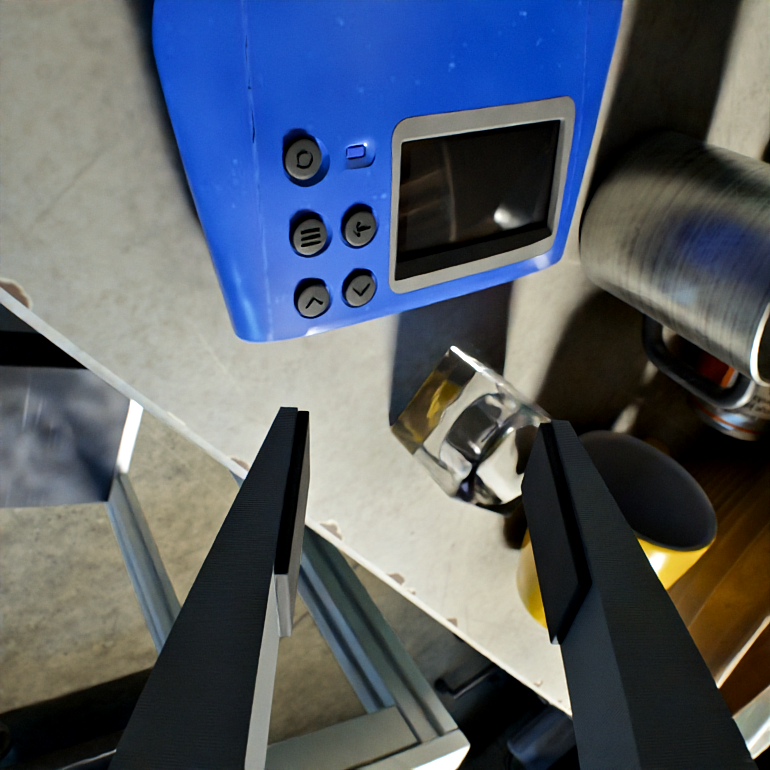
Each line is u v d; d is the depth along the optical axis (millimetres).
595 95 225
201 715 76
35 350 924
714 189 257
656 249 271
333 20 164
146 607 985
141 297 210
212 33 154
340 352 266
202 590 88
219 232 179
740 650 386
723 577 411
